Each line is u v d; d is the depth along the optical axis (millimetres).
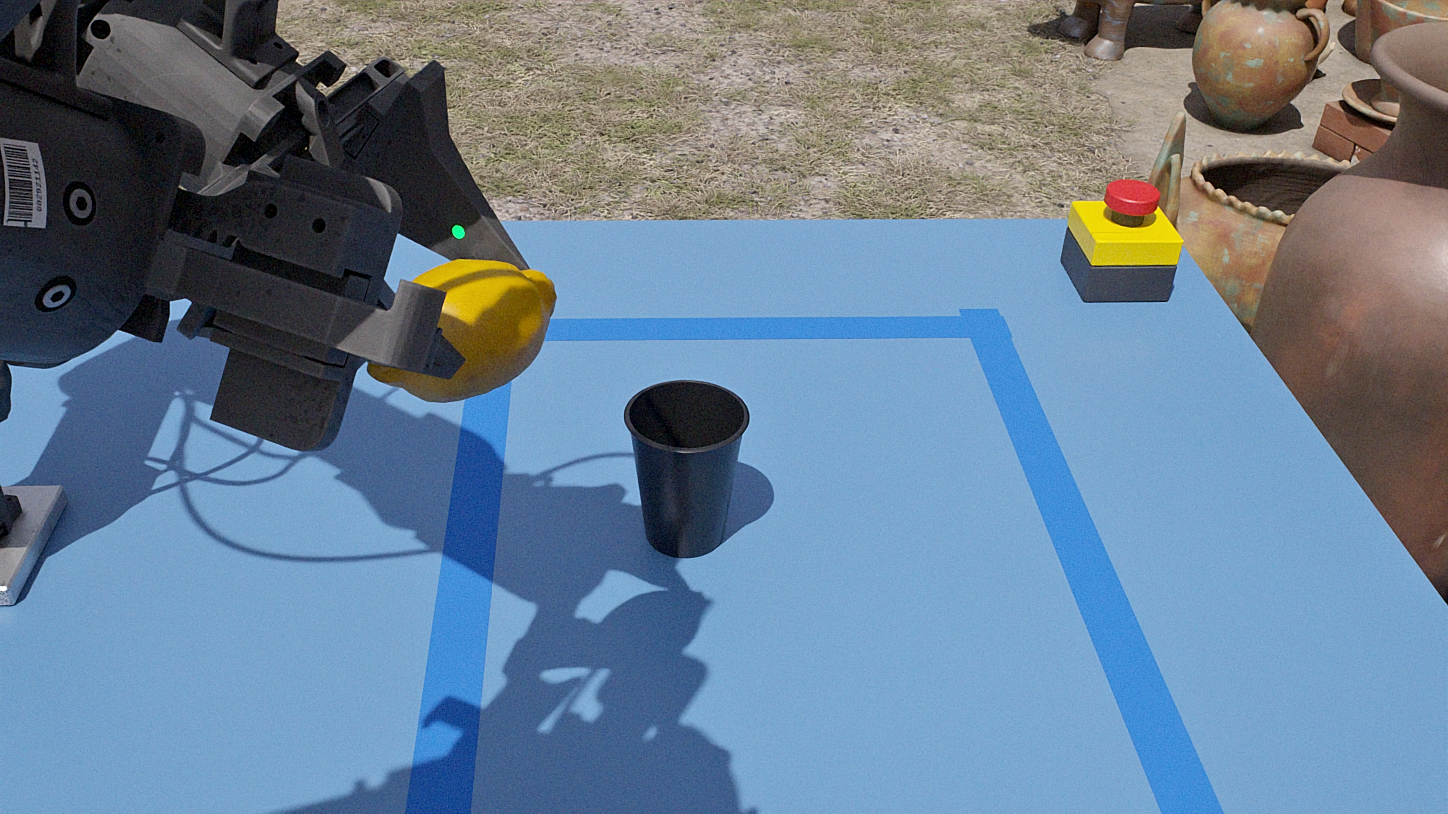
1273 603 759
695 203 3006
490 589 749
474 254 497
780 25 3941
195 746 652
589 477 834
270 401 291
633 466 845
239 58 424
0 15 192
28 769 638
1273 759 666
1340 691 705
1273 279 1789
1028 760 661
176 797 627
